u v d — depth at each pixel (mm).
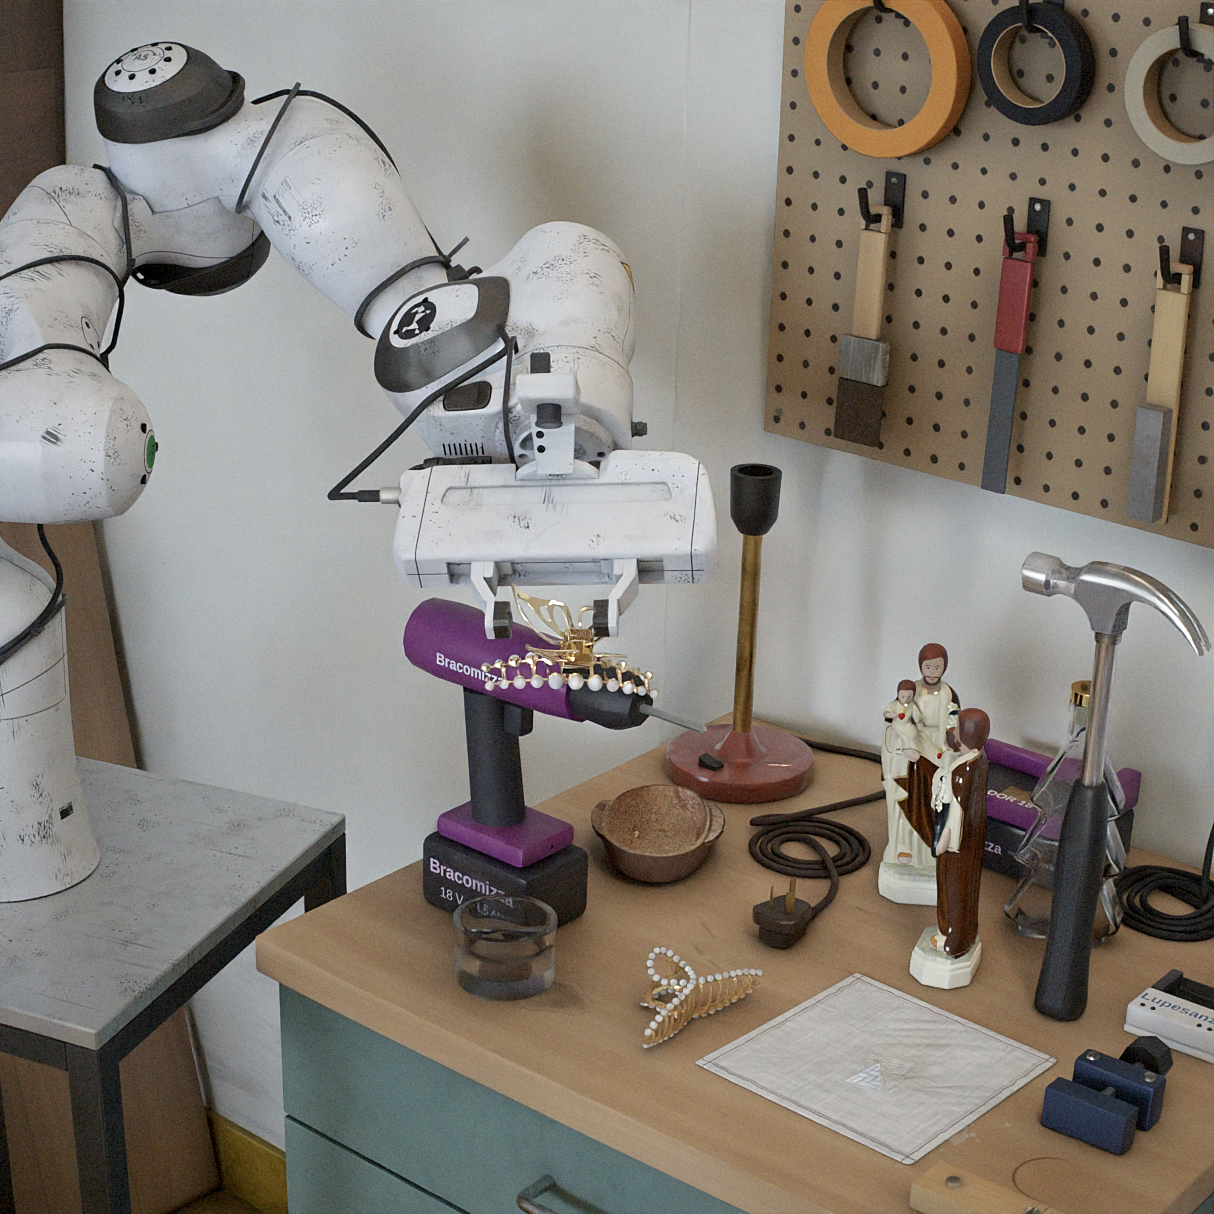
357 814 2479
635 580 1442
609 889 1758
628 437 1510
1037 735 1901
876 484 1942
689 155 1979
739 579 2063
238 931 1731
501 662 1444
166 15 2360
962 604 1917
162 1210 2732
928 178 1809
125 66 1784
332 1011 1667
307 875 1830
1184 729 1809
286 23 2250
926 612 1942
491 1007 1590
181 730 2643
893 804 1737
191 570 2557
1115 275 1725
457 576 1476
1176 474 1735
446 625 1658
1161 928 1709
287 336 2361
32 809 1710
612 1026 1572
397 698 2391
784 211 1905
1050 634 1869
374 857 2480
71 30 2465
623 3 1981
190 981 1670
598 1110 1483
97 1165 1590
